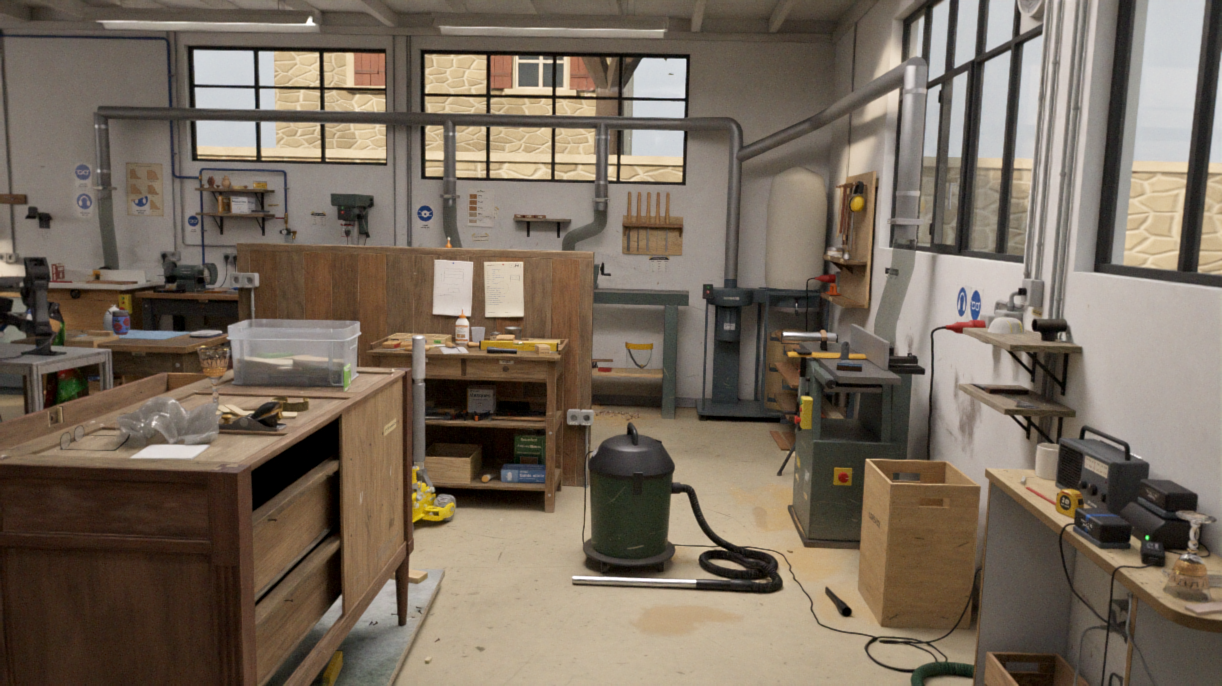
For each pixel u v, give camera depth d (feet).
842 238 19.918
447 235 24.051
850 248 19.259
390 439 9.643
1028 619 9.370
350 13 23.411
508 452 16.833
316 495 8.082
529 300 16.447
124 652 6.235
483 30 20.141
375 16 22.102
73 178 24.279
